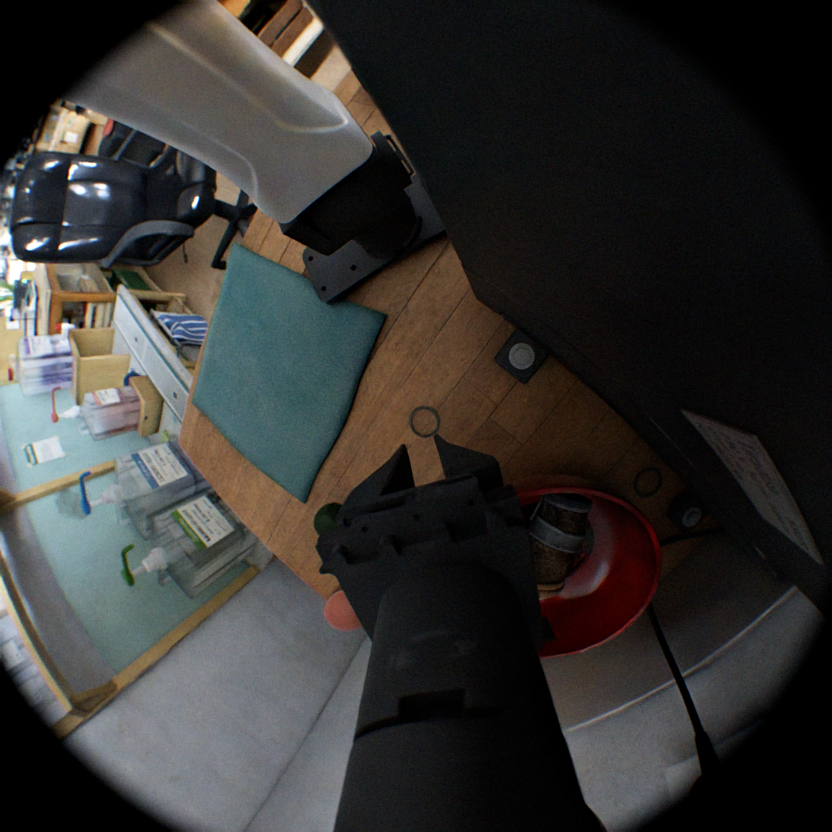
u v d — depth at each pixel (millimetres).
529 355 224
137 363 1108
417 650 63
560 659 283
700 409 61
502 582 92
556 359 228
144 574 756
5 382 685
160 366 1002
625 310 56
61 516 645
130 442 1097
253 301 330
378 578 101
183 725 477
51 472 705
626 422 217
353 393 310
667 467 224
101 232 673
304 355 320
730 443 54
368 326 289
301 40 662
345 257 270
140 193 806
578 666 251
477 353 266
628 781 102
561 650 220
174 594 782
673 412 86
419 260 263
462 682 51
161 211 814
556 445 259
